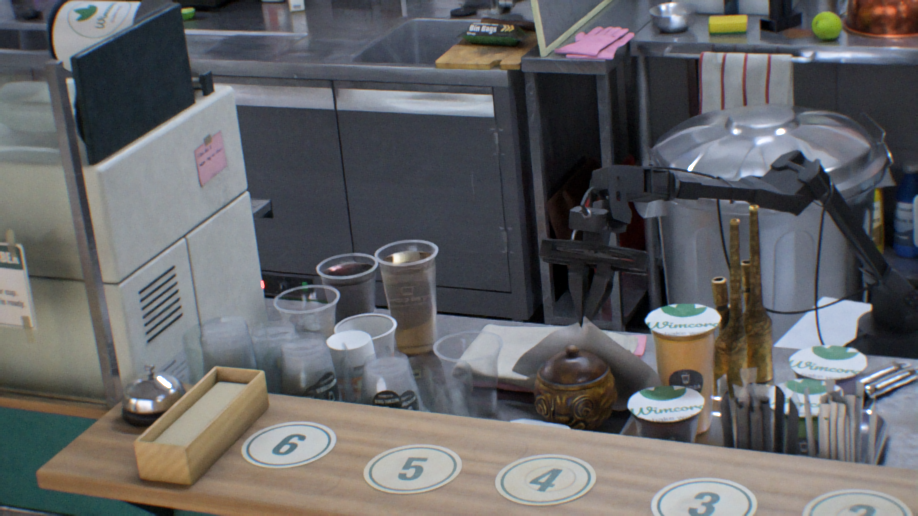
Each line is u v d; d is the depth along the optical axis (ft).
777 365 8.648
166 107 8.102
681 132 13.499
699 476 6.593
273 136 15.705
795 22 14.634
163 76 8.061
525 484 6.646
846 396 6.694
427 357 9.071
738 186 8.708
